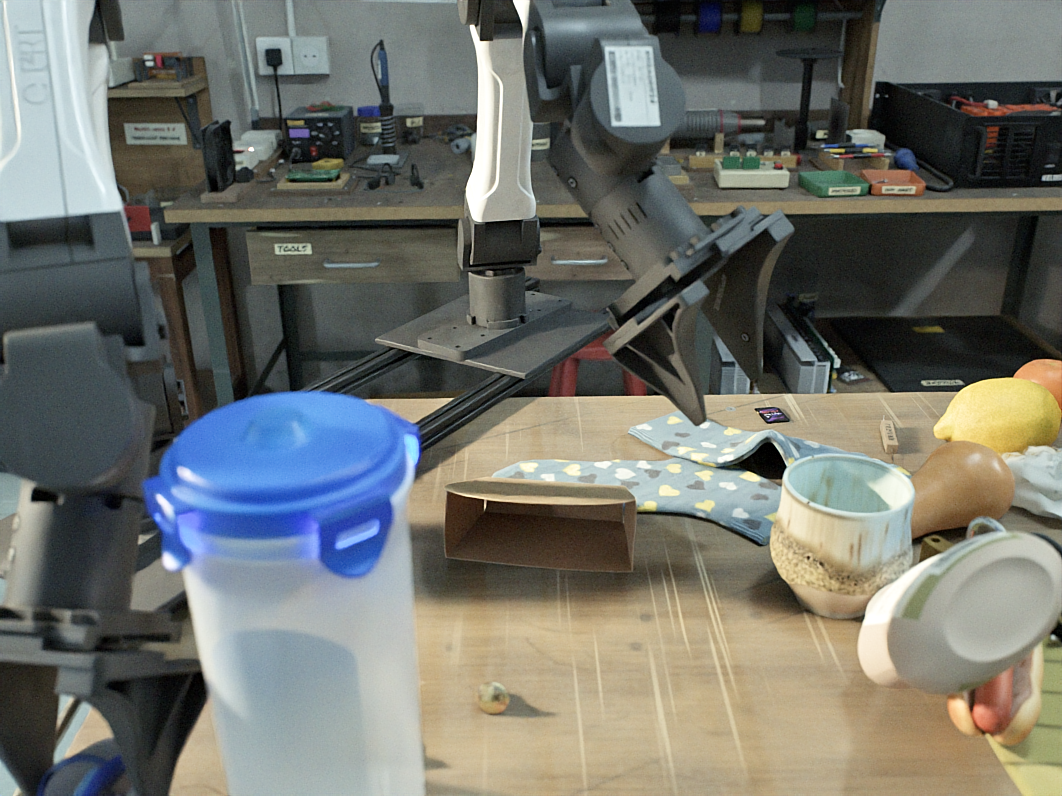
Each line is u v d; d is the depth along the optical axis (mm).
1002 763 570
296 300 2865
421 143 2581
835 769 567
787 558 674
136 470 500
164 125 2636
